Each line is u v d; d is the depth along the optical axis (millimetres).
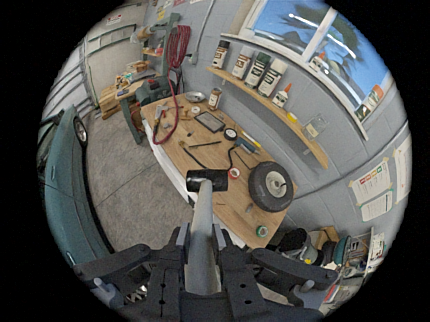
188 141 521
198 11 242
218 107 768
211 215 133
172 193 1207
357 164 261
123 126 1385
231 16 232
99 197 759
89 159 865
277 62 286
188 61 611
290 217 808
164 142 478
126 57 1059
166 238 914
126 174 1088
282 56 297
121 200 910
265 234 381
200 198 169
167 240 906
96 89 971
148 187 1134
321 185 481
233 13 208
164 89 668
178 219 1077
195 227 101
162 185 1211
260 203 409
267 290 720
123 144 1251
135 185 1078
